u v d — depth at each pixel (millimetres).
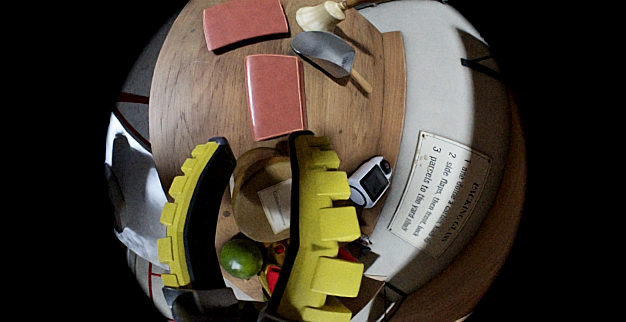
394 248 379
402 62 225
